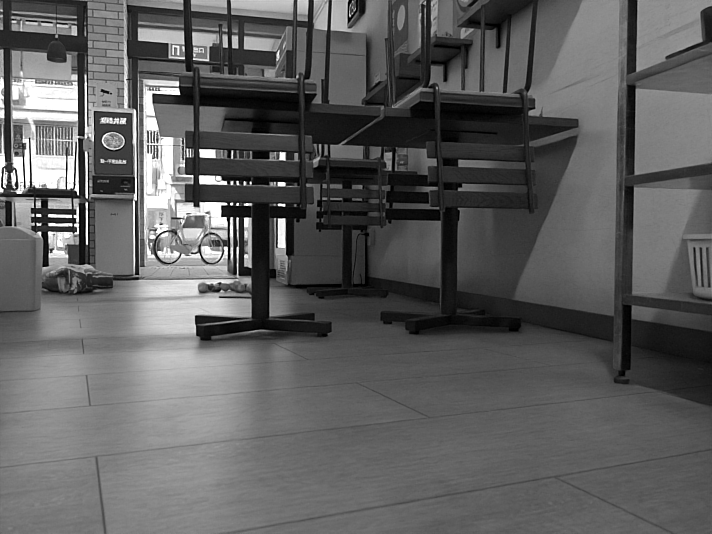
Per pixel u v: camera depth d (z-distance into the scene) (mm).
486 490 798
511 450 957
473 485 815
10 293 2954
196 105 1787
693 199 1749
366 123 2173
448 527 692
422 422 1108
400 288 4126
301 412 1172
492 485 815
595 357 1781
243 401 1254
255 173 1821
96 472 855
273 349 1895
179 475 846
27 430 1049
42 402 1238
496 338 2149
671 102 1827
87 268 4233
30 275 2967
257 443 985
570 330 2301
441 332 2296
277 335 2198
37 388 1360
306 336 2177
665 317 1853
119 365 1628
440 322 2361
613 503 759
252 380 1452
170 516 717
